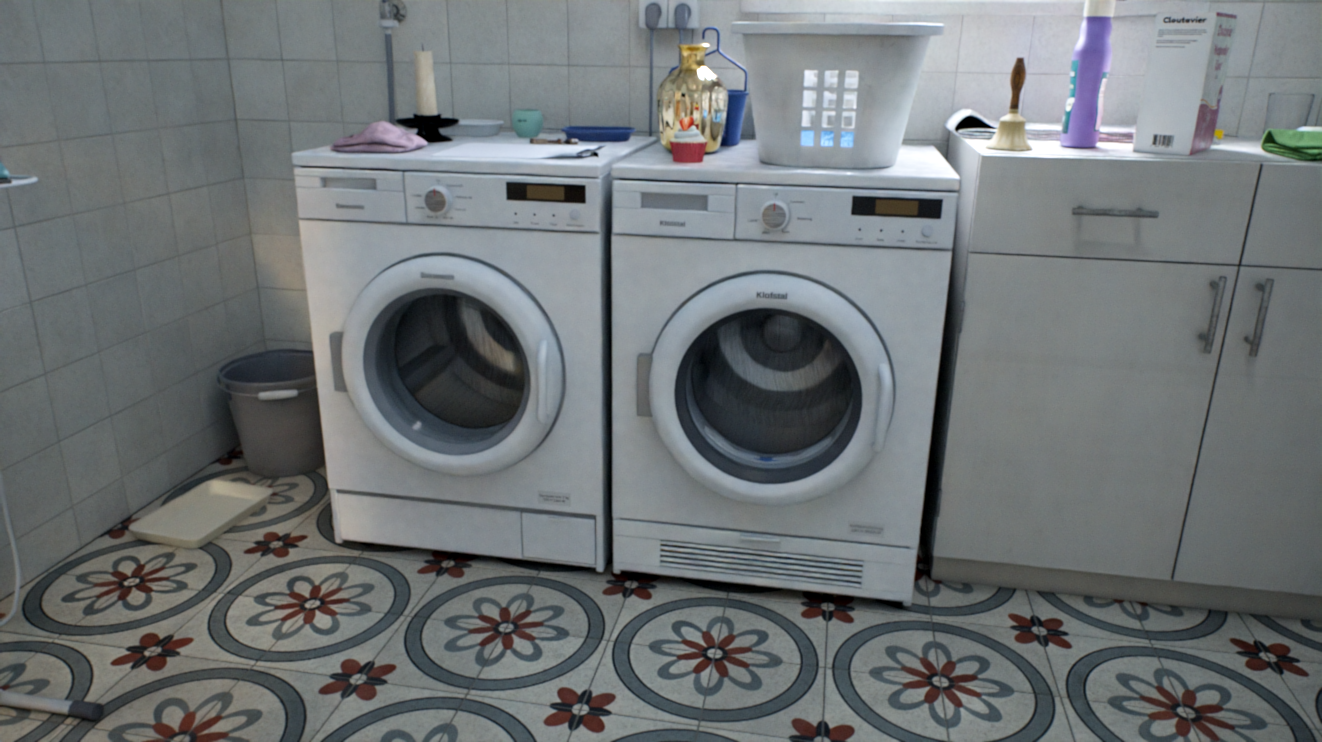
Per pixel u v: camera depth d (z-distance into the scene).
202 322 2.435
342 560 2.053
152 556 2.060
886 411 1.663
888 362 1.705
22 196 1.873
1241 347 1.702
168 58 2.245
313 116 2.466
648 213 1.715
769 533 1.885
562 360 1.853
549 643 1.780
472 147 1.934
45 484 1.980
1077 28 2.079
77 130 1.995
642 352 1.808
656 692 1.650
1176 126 1.678
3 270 1.843
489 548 2.020
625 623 1.844
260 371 2.548
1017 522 1.883
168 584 1.956
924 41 1.606
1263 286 1.640
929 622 1.862
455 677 1.682
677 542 1.925
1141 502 1.825
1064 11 2.046
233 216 2.528
